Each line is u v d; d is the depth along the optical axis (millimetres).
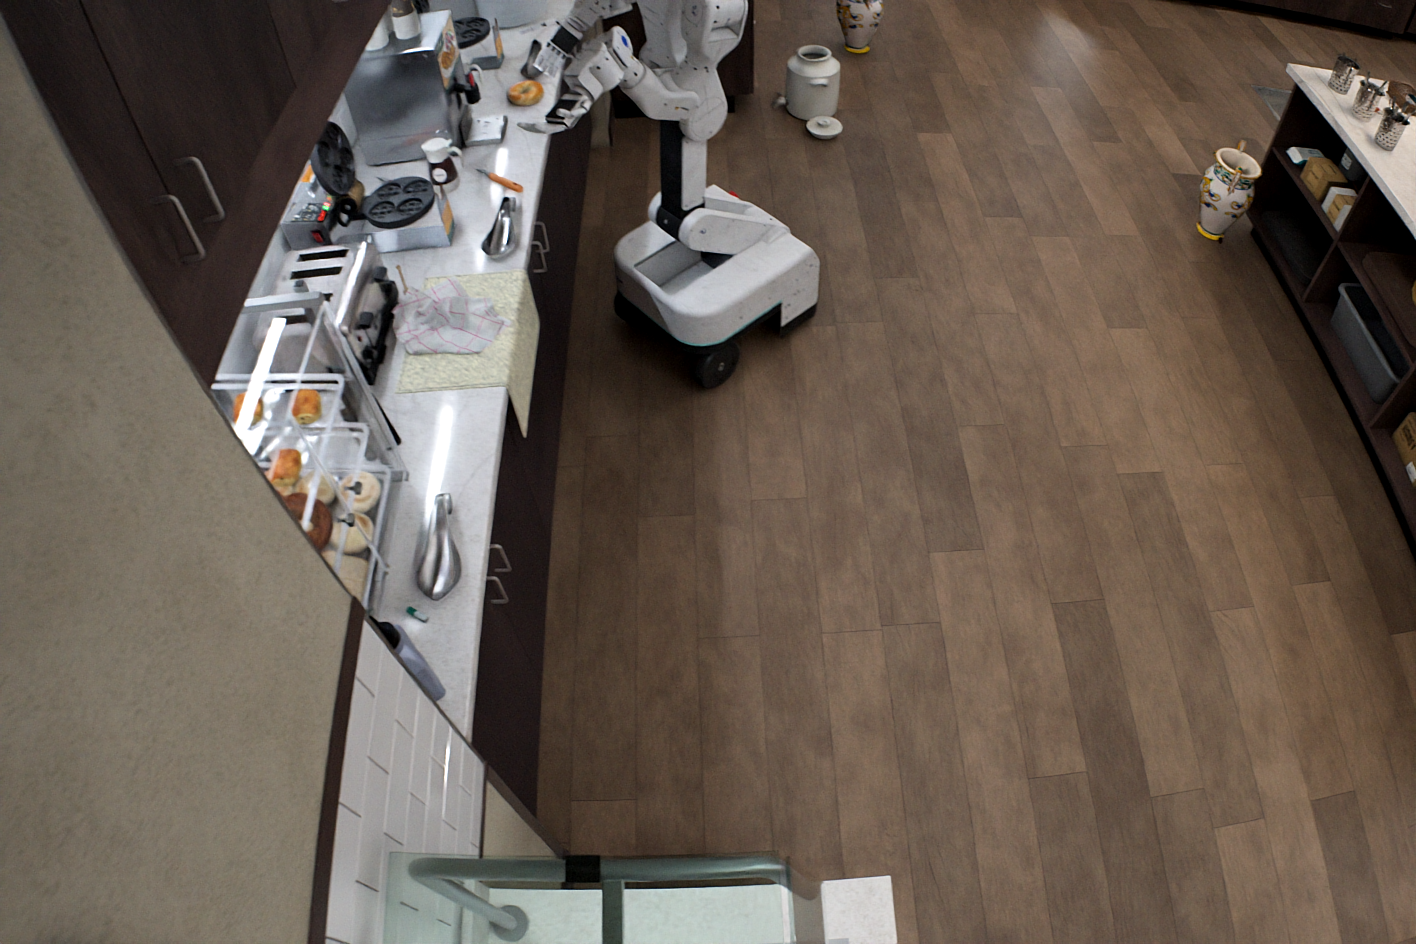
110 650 537
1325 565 2681
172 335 638
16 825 410
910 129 4049
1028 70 4418
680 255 3092
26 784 427
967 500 2857
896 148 3955
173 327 1036
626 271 2948
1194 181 3882
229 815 673
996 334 3275
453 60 2427
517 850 1693
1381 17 4935
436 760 1266
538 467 2524
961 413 3061
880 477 2912
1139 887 2136
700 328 2868
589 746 2411
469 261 2272
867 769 2365
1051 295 3400
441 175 2393
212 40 1075
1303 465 2921
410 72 2285
